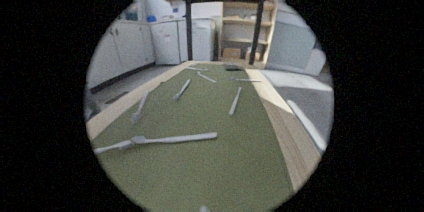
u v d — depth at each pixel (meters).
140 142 0.186
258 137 0.213
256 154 0.178
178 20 1.496
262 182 0.134
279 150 0.182
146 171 0.144
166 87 0.426
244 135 0.218
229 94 0.382
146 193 0.115
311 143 0.187
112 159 0.149
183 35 1.626
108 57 1.021
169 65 2.043
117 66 1.185
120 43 1.142
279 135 0.216
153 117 0.261
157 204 0.105
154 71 1.666
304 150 0.175
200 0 0.672
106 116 0.251
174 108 0.299
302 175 0.133
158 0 1.726
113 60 1.104
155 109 0.292
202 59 1.819
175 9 1.813
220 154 0.180
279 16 1.529
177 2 1.725
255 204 0.108
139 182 0.127
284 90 1.114
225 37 1.911
